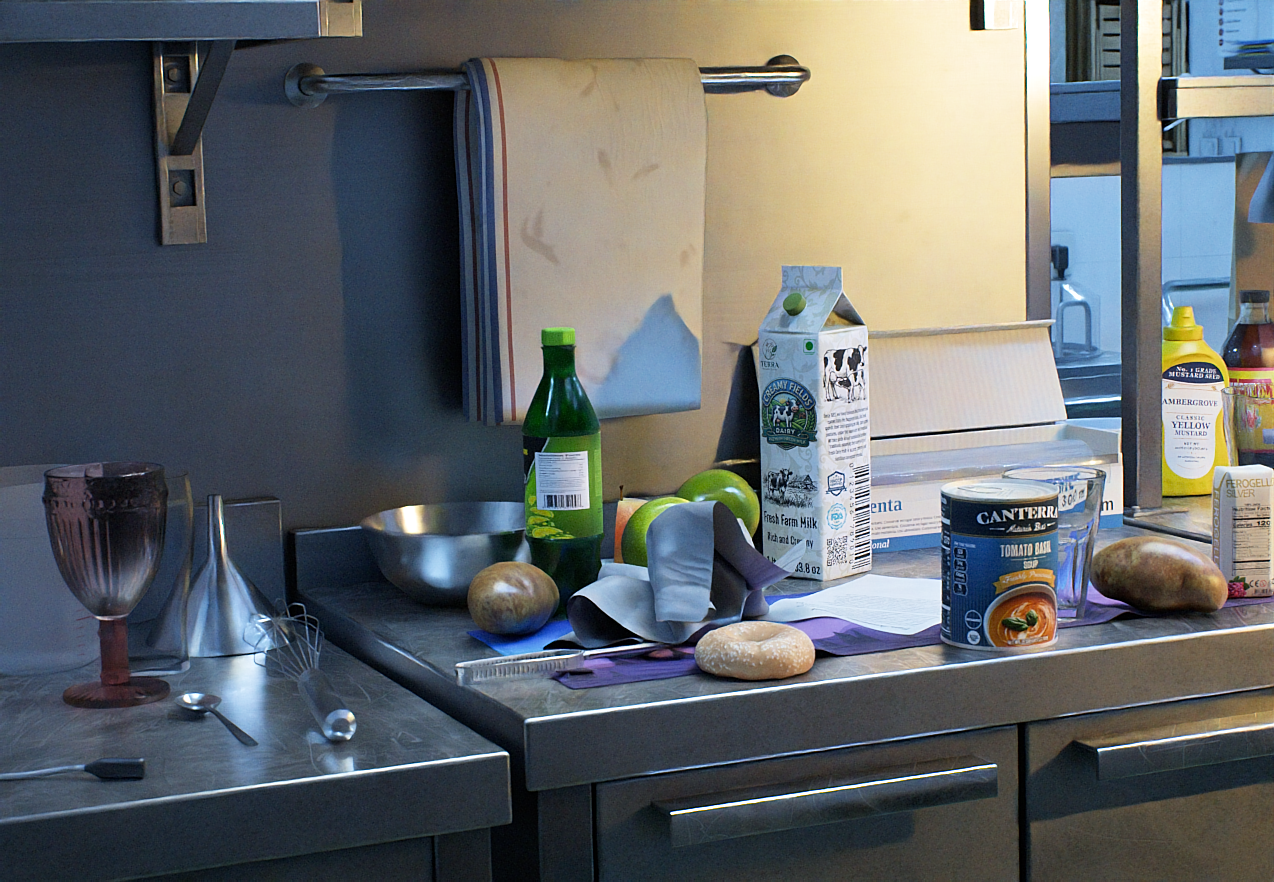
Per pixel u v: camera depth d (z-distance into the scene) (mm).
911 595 2020
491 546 1993
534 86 2113
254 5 1851
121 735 1711
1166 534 2289
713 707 1692
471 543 1987
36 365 2053
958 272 2398
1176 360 2491
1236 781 1893
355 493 2176
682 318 2182
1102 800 1845
